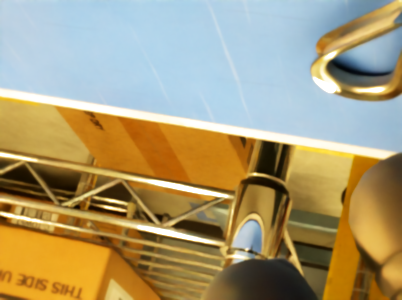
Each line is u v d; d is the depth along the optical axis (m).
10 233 0.614
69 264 0.597
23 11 0.394
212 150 1.089
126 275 0.630
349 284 1.413
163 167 1.194
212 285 0.129
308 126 0.428
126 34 0.388
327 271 3.835
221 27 0.361
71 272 0.594
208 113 0.445
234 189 0.544
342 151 0.450
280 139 0.457
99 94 0.458
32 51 0.431
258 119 0.435
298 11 0.334
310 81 0.384
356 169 1.486
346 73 0.361
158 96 0.441
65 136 3.432
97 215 0.551
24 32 0.413
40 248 0.605
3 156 0.582
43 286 0.594
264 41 0.362
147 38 0.387
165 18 0.366
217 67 0.395
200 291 0.666
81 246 0.600
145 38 0.387
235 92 0.414
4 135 3.613
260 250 0.521
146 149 1.146
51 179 4.017
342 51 0.333
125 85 0.439
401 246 0.118
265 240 0.523
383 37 0.335
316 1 0.325
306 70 0.376
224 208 3.142
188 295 0.695
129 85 0.438
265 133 0.454
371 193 0.122
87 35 0.399
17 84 0.475
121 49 0.403
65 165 0.570
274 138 0.457
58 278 0.594
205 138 1.058
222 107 0.433
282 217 0.533
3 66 0.457
